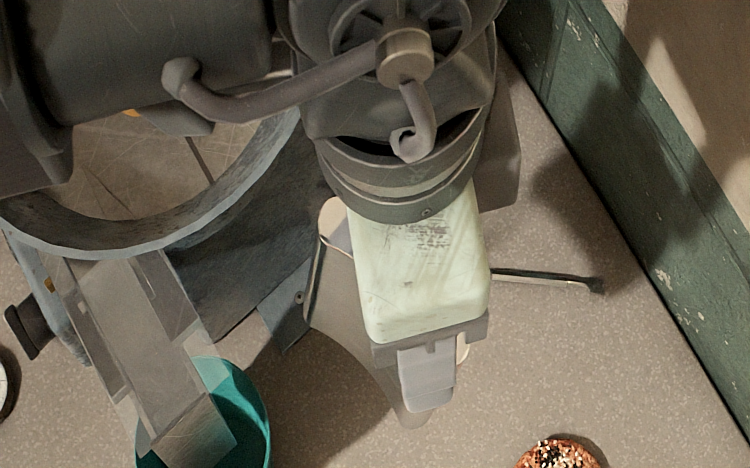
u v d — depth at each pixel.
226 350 0.778
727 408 0.835
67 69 0.250
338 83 0.274
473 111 0.347
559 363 0.817
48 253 0.509
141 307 0.588
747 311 0.729
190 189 0.584
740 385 0.799
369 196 0.368
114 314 0.581
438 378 0.483
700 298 0.783
